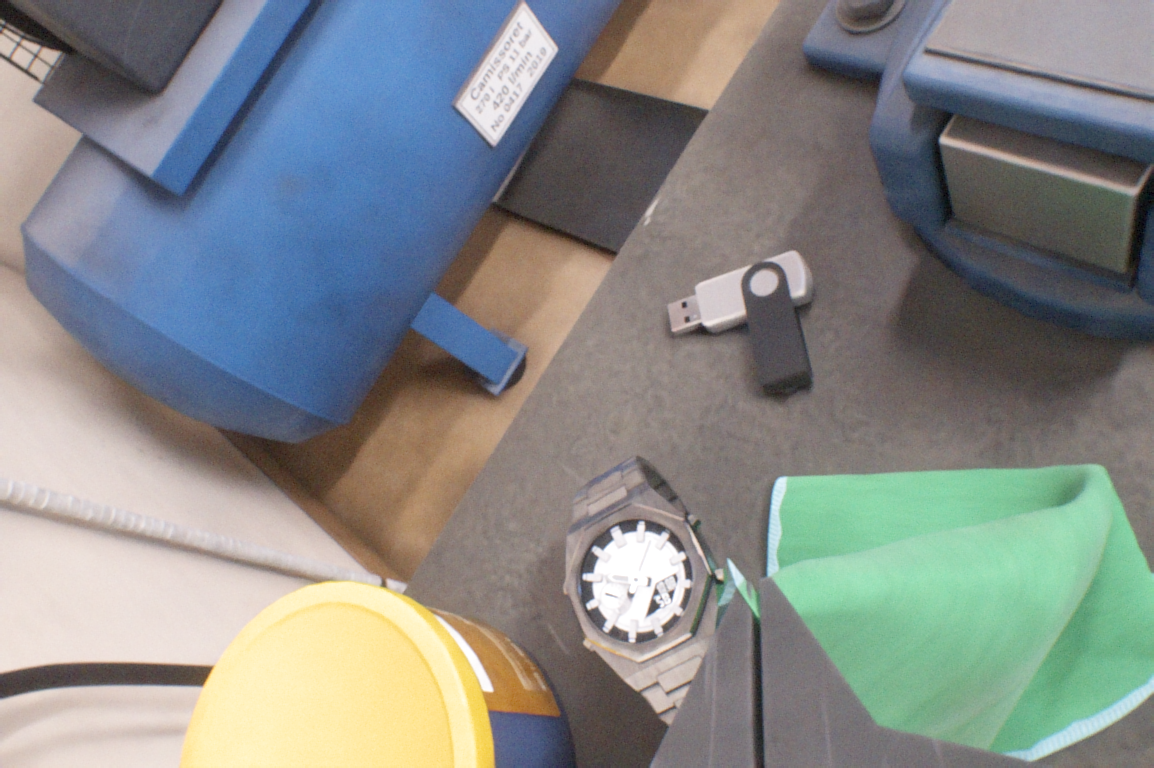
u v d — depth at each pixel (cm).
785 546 29.6
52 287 106.1
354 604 29.0
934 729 22.0
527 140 126.9
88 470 103.5
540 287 148.9
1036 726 25.0
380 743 26.9
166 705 67.3
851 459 30.2
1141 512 25.7
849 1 33.6
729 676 15.2
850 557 20.2
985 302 29.9
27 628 65.6
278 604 30.6
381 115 105.8
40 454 99.1
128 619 76.1
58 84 113.6
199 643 79.9
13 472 90.2
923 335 30.5
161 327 102.1
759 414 32.3
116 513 88.7
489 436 143.3
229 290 103.4
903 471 29.3
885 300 31.5
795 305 32.6
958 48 22.1
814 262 33.3
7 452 94.0
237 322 104.3
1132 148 20.2
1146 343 27.1
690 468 32.9
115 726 61.0
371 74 104.6
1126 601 24.0
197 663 76.2
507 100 115.0
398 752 26.5
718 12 150.9
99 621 72.9
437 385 152.3
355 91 104.3
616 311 36.9
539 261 150.9
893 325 31.1
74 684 55.0
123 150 100.0
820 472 30.5
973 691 21.6
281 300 105.9
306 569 111.0
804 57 35.9
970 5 22.4
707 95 145.9
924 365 30.1
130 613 77.3
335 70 103.6
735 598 17.1
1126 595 24.1
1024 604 21.1
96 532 88.8
